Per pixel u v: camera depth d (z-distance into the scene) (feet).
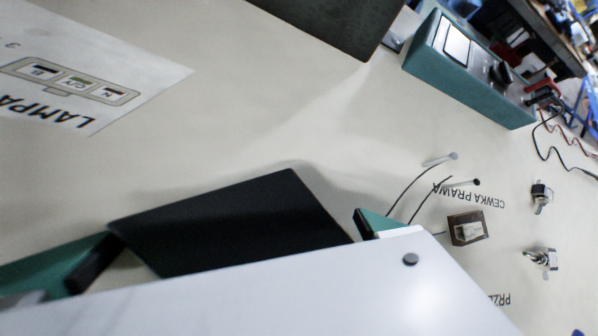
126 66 0.317
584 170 1.374
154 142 0.311
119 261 0.262
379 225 0.379
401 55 0.698
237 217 0.282
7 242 0.225
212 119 0.358
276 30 0.473
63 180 0.257
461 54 0.683
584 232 1.120
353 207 0.451
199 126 0.346
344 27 0.485
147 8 0.354
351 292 0.195
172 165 0.314
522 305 0.663
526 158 0.994
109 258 0.232
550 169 1.117
